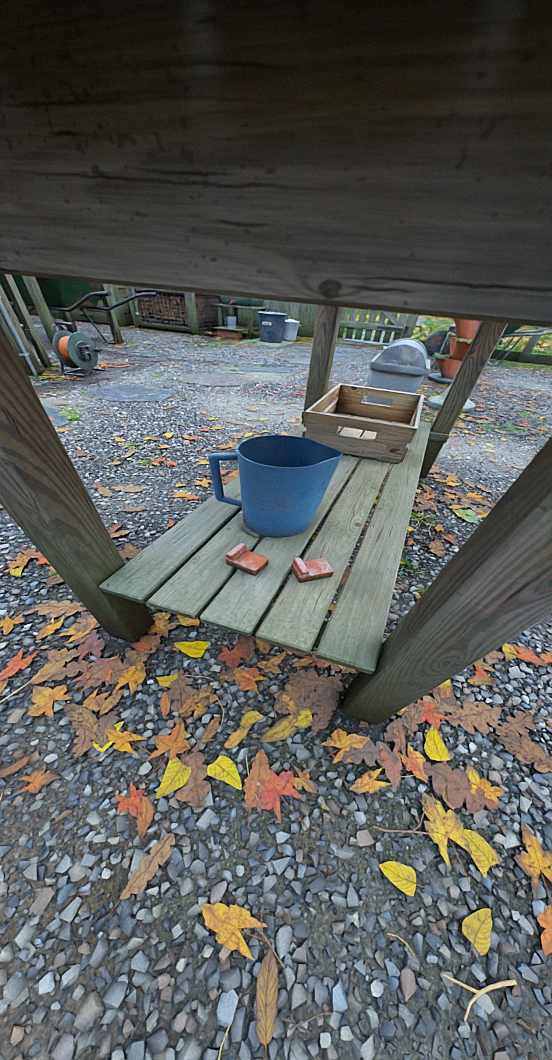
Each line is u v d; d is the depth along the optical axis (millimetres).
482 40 107
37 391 1909
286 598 491
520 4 101
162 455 1350
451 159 126
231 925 378
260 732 550
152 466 1271
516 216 132
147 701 573
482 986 362
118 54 132
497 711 597
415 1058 325
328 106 126
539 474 197
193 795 470
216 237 166
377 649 432
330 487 775
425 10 106
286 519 566
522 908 411
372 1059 323
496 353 4309
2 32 137
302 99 126
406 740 556
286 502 532
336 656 420
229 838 442
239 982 351
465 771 519
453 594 260
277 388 2345
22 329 2158
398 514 701
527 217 131
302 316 4638
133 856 423
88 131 152
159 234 173
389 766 515
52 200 176
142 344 3403
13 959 354
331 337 1075
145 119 143
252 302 4017
